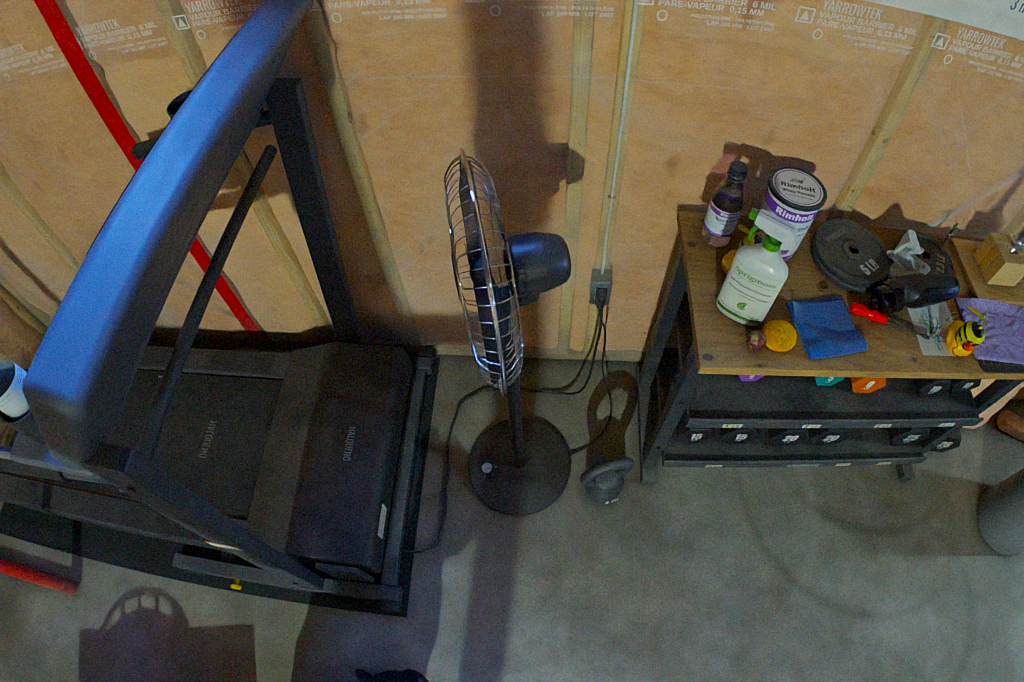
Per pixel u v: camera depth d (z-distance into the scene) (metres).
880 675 1.373
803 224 1.112
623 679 1.428
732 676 1.415
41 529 1.619
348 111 1.152
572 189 1.319
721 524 1.664
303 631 1.500
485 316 0.921
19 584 1.505
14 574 1.246
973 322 1.016
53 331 0.443
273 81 0.983
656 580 1.580
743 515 1.676
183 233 0.717
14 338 1.841
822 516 1.659
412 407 1.838
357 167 1.283
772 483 1.729
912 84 0.970
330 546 1.403
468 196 0.875
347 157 1.257
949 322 1.129
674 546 1.634
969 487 1.672
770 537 1.633
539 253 0.907
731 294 1.089
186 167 0.599
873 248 1.210
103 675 1.375
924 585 1.507
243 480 1.585
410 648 1.483
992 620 1.415
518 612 1.540
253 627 1.498
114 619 1.477
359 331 1.786
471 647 1.486
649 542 1.644
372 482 1.510
